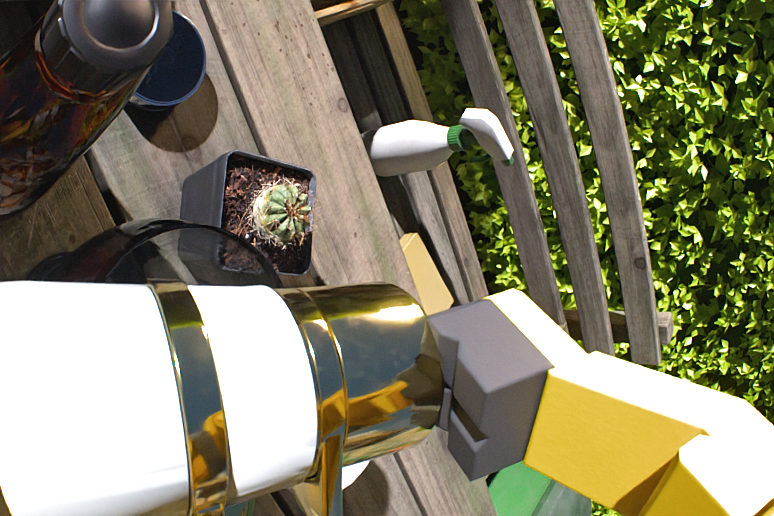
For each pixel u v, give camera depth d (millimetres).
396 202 961
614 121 802
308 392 55
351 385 59
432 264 990
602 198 1533
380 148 856
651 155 1317
